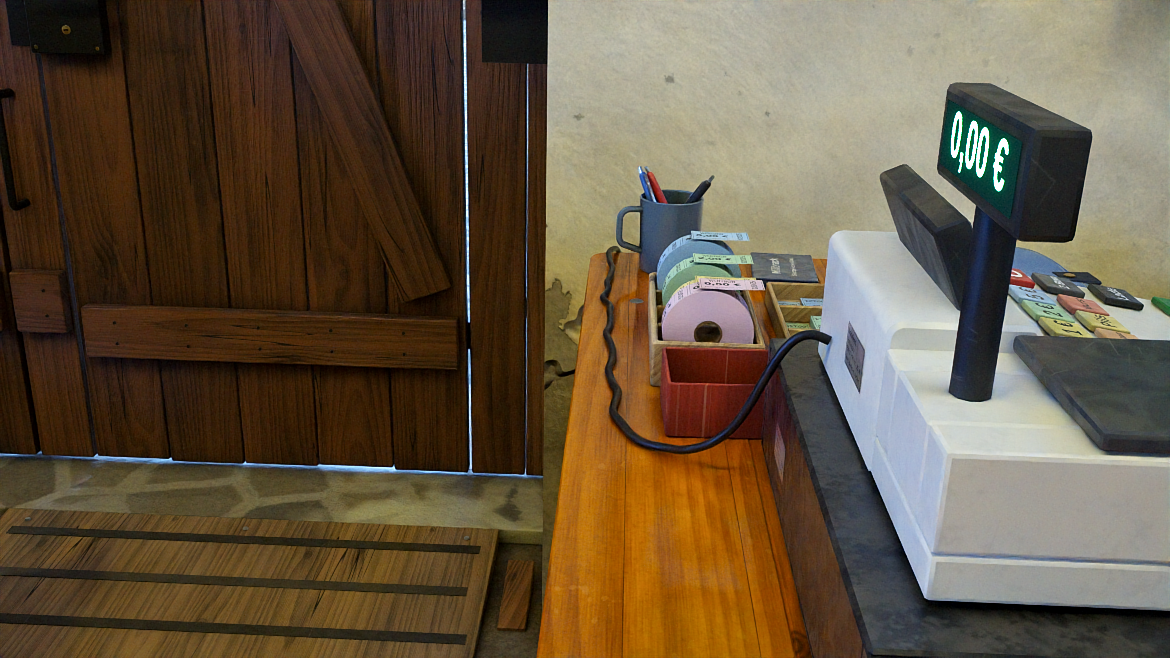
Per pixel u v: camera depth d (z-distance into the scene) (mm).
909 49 1548
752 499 851
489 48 1636
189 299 2317
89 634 1920
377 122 2140
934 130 1585
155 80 2163
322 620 1965
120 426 2426
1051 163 468
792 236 1648
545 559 1882
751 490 865
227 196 2236
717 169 1619
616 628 693
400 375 2353
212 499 2322
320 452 2425
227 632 1930
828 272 827
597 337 1173
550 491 1835
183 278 2301
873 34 1543
